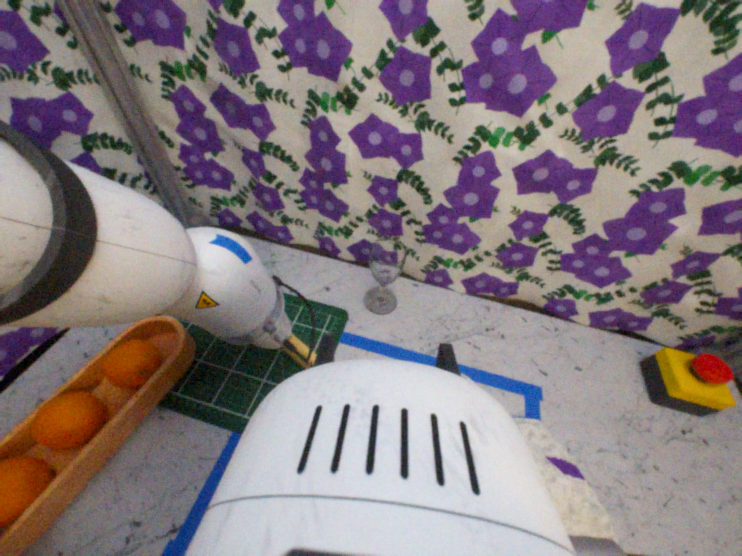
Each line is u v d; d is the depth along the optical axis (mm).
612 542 63
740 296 421
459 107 350
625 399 456
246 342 301
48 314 131
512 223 440
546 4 270
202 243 231
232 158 509
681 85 294
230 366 443
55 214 111
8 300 106
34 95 372
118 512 335
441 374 77
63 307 132
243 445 68
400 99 368
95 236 128
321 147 439
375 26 321
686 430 433
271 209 555
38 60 364
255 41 362
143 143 475
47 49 365
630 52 283
